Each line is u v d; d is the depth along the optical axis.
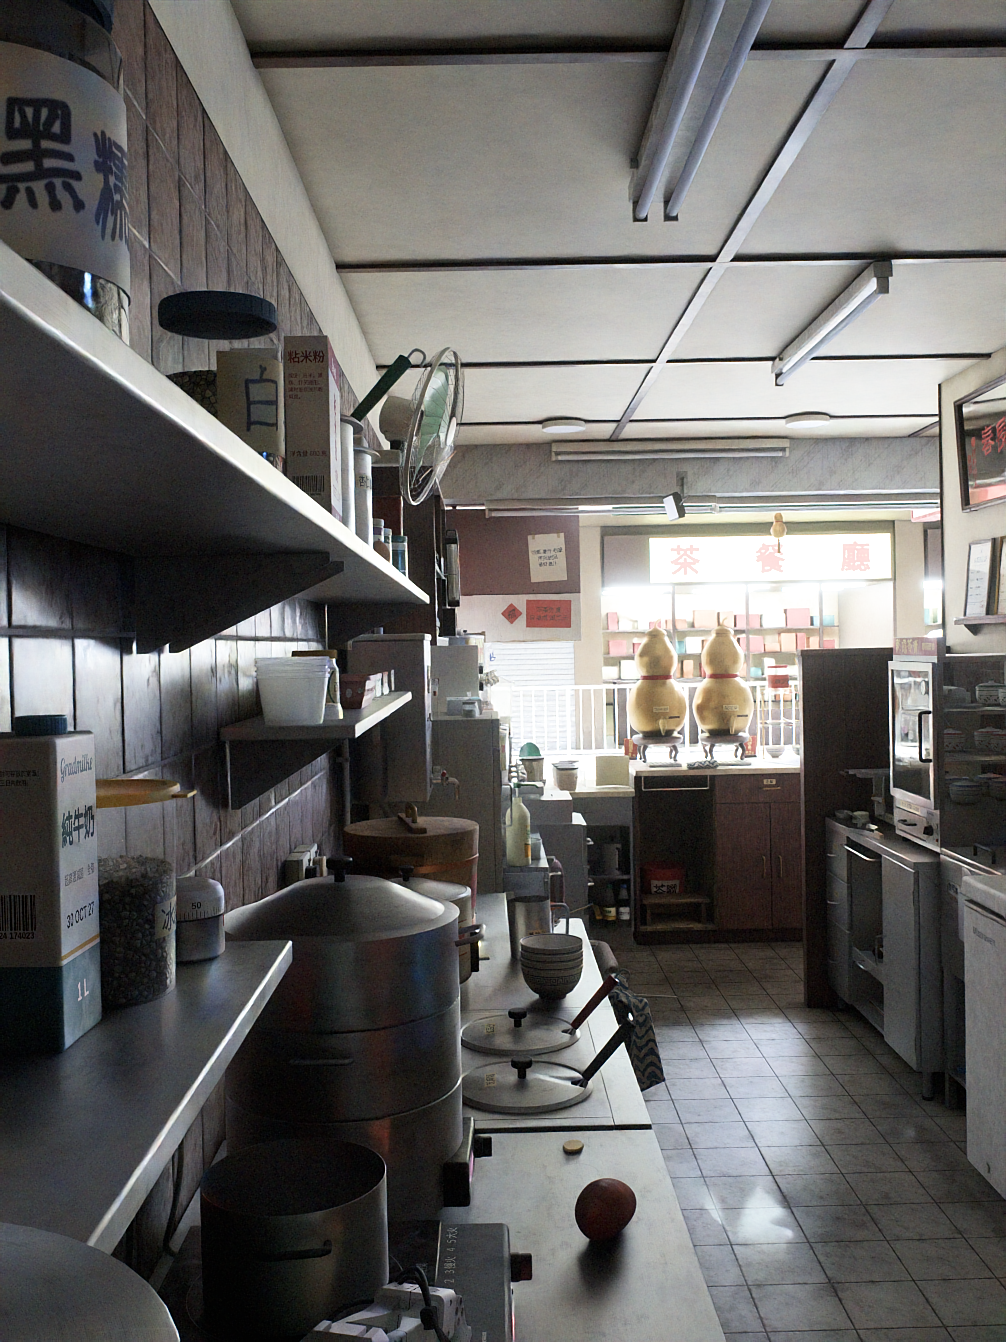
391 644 3.322
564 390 5.131
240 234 2.045
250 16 2.043
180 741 1.579
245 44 2.121
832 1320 2.764
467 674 4.215
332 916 1.468
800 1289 2.900
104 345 0.472
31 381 0.484
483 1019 2.284
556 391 5.148
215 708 1.785
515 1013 2.189
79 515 0.957
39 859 0.768
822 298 3.818
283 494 0.886
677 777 6.196
